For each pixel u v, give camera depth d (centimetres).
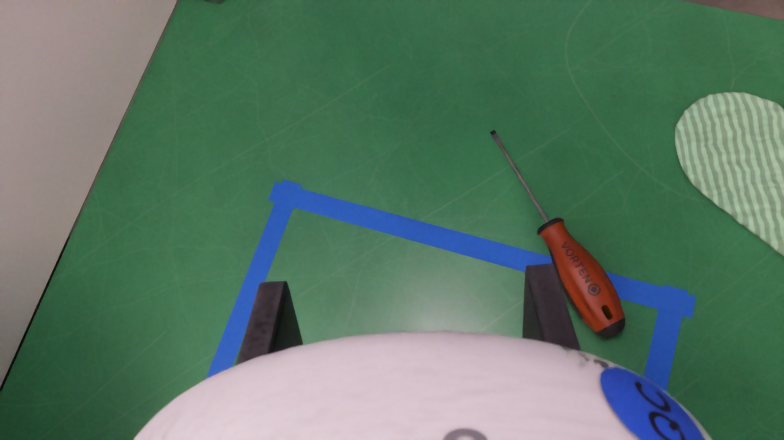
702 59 41.2
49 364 41.5
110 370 40.7
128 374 40.5
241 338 40.1
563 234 37.1
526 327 9.8
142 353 40.8
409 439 5.2
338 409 5.6
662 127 40.2
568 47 42.7
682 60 41.3
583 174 40.1
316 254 41.0
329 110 43.9
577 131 40.9
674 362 36.2
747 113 39.2
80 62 40.5
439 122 42.5
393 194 41.5
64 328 42.0
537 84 42.3
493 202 40.4
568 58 42.5
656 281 37.6
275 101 44.7
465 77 43.2
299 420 5.6
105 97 43.7
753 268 37.0
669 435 5.8
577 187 39.9
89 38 40.7
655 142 40.0
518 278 38.8
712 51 41.2
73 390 40.7
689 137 39.3
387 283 39.8
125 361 40.8
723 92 40.3
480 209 40.4
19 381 41.4
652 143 40.0
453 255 39.8
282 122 44.1
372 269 40.2
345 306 39.8
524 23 43.7
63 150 41.2
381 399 5.6
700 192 38.7
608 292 35.4
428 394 5.7
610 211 39.2
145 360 40.6
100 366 40.9
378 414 5.5
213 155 44.2
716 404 35.2
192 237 42.6
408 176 41.7
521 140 41.3
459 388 5.7
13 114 36.6
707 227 38.1
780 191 37.6
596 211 39.3
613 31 42.6
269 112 44.5
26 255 40.6
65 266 43.3
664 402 6.3
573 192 39.8
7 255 39.0
